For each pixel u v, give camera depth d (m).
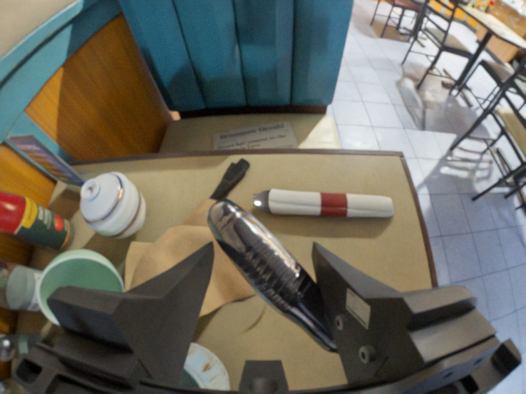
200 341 0.224
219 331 0.230
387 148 1.282
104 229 0.226
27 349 0.176
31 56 0.238
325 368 0.205
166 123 0.876
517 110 0.689
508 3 1.514
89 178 0.345
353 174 0.326
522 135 0.742
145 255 0.206
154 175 0.339
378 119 1.406
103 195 0.221
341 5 0.448
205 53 0.584
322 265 0.103
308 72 0.650
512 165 1.200
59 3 0.269
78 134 0.408
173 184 0.329
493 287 0.818
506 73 1.075
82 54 0.375
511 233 0.948
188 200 0.315
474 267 0.889
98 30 0.405
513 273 0.831
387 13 2.642
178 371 0.069
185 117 0.935
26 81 0.241
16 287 0.180
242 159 0.329
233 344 0.223
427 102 1.517
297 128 0.756
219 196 0.316
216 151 0.357
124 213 0.238
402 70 1.744
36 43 0.230
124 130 0.594
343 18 0.484
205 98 0.761
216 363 0.175
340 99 1.508
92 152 0.462
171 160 0.352
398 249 0.268
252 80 0.690
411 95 1.554
